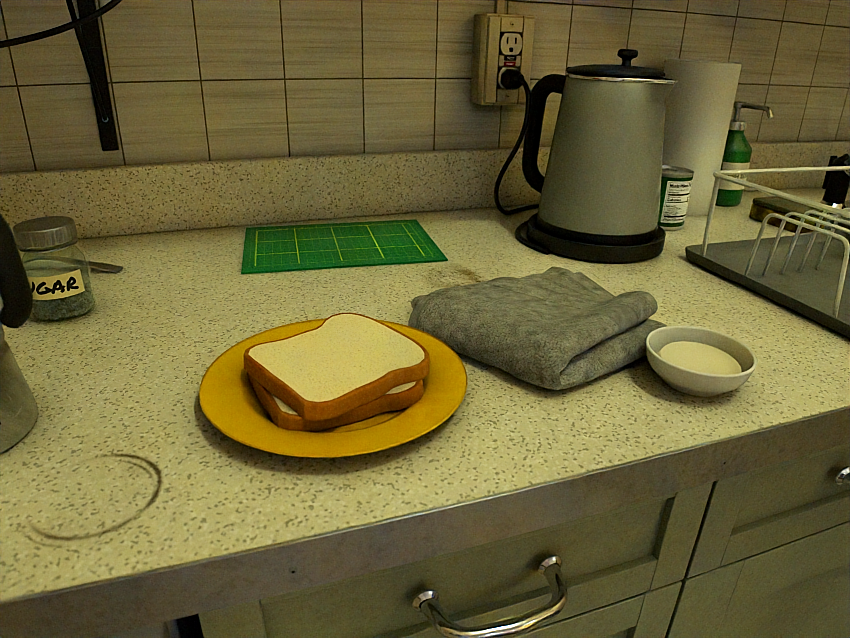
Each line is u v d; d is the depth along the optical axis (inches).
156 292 24.49
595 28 35.94
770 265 28.79
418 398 16.81
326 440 14.96
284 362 16.94
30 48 27.10
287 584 12.96
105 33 27.89
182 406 17.06
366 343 18.16
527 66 33.63
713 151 35.67
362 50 32.14
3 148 28.39
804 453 17.77
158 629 13.96
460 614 17.75
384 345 18.02
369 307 23.58
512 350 18.35
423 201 36.08
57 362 19.12
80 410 16.72
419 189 35.69
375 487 14.21
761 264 28.88
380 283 25.88
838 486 22.57
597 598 19.48
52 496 13.54
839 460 21.77
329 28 31.14
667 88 26.44
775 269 28.29
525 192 38.11
